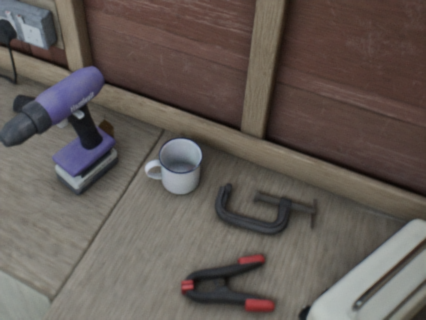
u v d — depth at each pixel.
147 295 0.820
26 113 0.801
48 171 1.017
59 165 0.948
